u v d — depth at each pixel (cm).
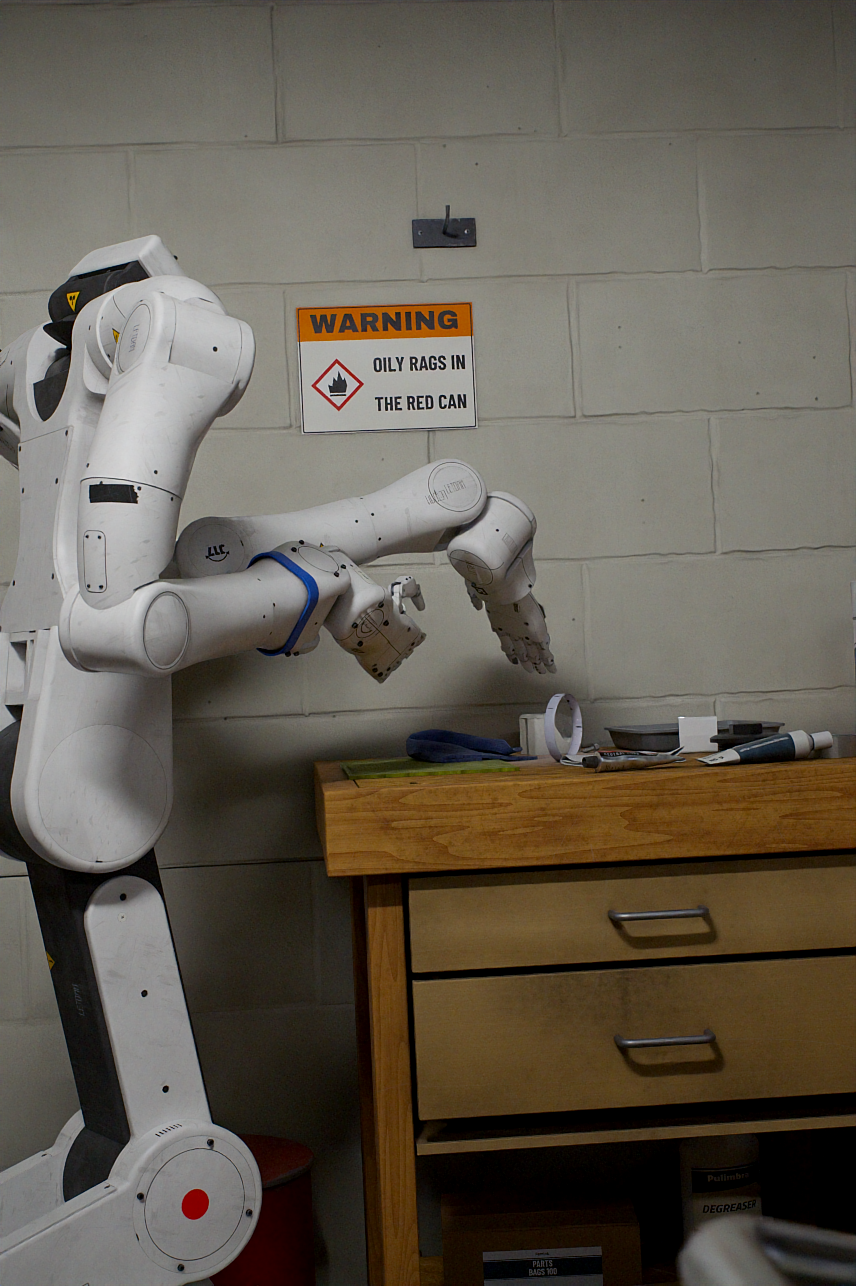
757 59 278.8
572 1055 202.4
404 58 274.8
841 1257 48.1
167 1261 189.0
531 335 275.5
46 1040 268.5
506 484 274.8
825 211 279.1
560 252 276.1
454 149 275.1
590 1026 202.6
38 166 270.5
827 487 278.4
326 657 272.4
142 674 172.8
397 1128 202.6
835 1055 204.6
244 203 272.7
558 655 275.0
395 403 273.5
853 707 278.1
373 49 274.5
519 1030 202.1
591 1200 243.6
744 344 277.8
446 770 220.3
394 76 274.6
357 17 274.3
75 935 190.8
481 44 275.6
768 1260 45.0
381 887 202.9
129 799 188.8
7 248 269.9
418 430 273.9
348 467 273.0
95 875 191.4
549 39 276.6
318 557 200.8
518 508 229.3
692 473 276.9
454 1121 212.4
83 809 186.2
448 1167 272.4
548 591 275.1
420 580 273.7
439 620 273.7
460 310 274.4
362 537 222.9
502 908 202.1
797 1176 260.7
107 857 187.3
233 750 271.2
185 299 176.7
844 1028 204.7
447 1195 249.1
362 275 273.8
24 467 199.6
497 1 276.0
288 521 220.6
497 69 275.7
